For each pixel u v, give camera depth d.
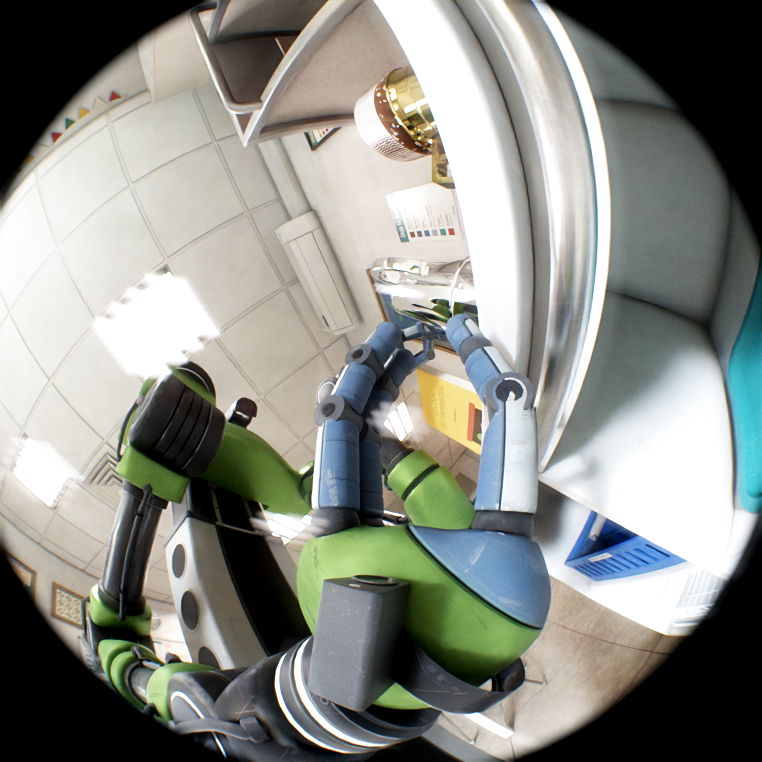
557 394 0.082
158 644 0.729
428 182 0.612
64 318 0.600
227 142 0.876
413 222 0.777
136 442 0.190
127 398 1.043
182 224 0.967
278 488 0.539
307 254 1.242
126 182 0.591
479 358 0.100
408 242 0.869
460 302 0.218
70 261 0.525
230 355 1.482
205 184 0.941
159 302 1.081
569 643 0.424
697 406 0.135
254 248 1.326
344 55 0.125
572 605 0.728
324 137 0.684
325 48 0.102
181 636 1.100
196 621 0.147
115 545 0.127
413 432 3.247
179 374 0.311
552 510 0.507
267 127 0.271
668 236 0.186
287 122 0.286
